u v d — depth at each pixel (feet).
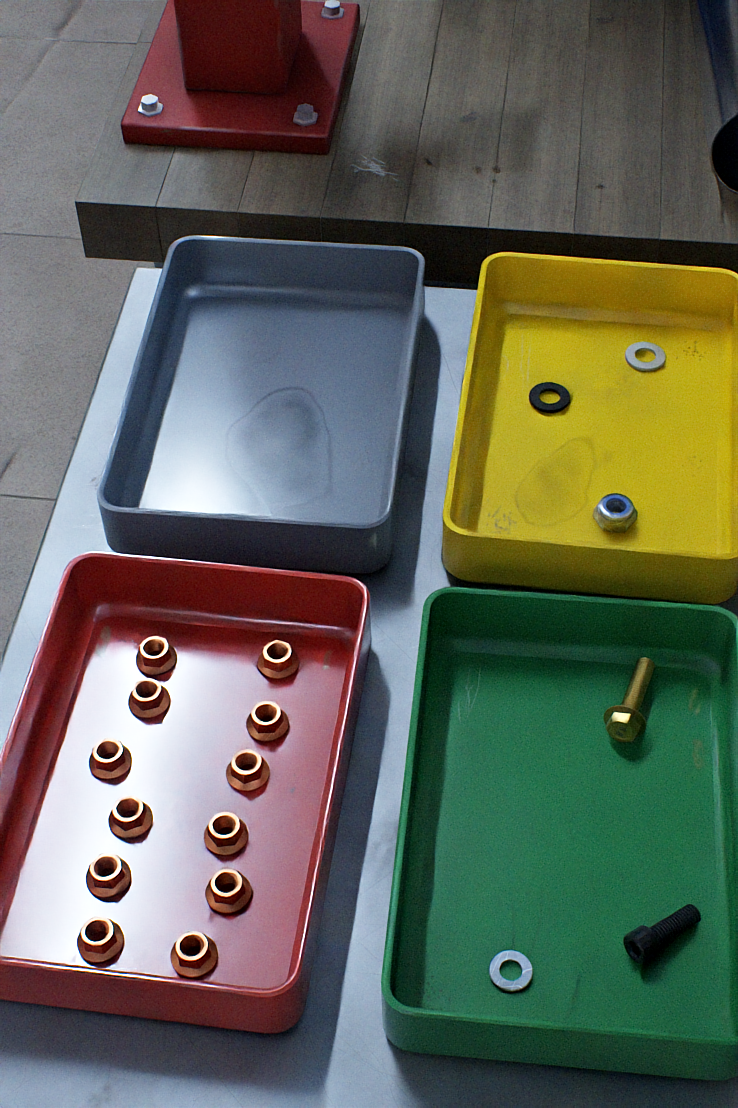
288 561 2.385
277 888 2.062
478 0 3.417
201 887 2.065
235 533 2.350
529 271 2.714
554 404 2.604
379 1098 1.894
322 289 2.789
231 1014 1.902
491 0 3.416
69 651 2.294
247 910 2.043
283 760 2.187
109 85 8.418
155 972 1.991
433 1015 1.835
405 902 2.034
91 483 2.537
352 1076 1.912
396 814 2.141
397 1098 1.894
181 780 2.169
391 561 2.423
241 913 2.041
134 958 2.003
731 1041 1.808
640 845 2.094
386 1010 1.868
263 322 2.758
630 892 2.050
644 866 2.074
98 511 2.498
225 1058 1.929
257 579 2.275
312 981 1.990
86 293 7.356
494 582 2.372
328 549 2.355
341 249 2.722
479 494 2.494
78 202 2.999
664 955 1.994
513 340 2.718
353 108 3.173
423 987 1.972
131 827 2.107
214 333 2.742
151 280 2.849
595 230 2.918
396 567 2.415
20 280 7.423
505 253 2.696
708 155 3.055
